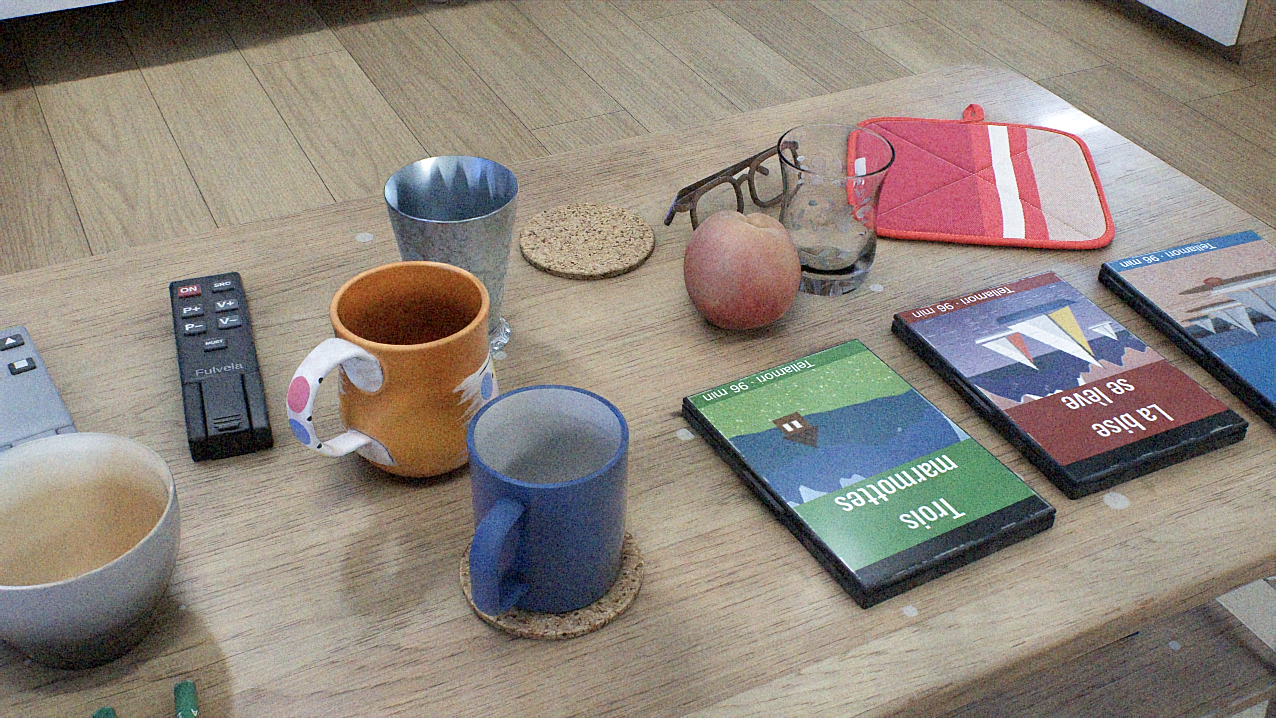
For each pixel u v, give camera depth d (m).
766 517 0.809
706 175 1.129
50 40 2.330
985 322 0.944
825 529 0.781
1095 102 2.204
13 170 1.980
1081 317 0.951
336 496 0.818
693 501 0.819
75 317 0.958
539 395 0.745
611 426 0.735
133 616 0.688
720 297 0.916
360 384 0.782
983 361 0.909
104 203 1.911
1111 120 2.156
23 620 0.655
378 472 0.835
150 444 0.852
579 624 0.733
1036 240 1.044
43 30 2.362
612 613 0.739
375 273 0.820
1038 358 0.913
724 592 0.761
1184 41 2.397
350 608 0.747
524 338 0.946
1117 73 2.291
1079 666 1.078
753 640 0.734
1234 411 0.873
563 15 2.445
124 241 1.835
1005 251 1.044
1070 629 0.744
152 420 0.871
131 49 2.307
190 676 0.709
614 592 0.751
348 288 0.807
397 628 0.737
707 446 0.859
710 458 0.850
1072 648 0.749
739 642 0.732
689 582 0.766
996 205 1.081
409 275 0.829
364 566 0.772
